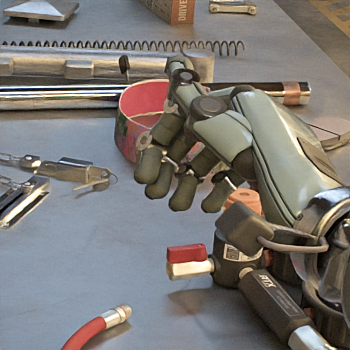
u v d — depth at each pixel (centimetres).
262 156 58.7
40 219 103.9
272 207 56.3
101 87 133.2
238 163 60.1
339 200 53.5
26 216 104.3
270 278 88.8
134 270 95.3
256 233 46.8
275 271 94.5
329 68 158.0
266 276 89.0
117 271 95.0
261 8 190.2
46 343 83.1
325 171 57.7
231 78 150.2
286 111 63.2
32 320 86.2
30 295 89.9
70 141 123.7
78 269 94.8
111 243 100.0
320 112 139.0
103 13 179.8
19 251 97.3
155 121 131.8
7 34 164.3
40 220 103.6
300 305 88.1
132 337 84.8
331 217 53.2
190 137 63.2
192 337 85.3
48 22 172.3
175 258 91.0
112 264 96.1
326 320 84.4
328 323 83.7
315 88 148.4
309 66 158.2
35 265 95.0
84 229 102.4
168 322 87.3
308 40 171.9
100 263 96.2
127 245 99.9
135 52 143.5
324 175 57.2
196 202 110.0
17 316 86.6
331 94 146.4
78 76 140.5
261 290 87.1
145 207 108.0
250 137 60.1
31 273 93.5
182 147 69.8
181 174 70.3
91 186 112.1
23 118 129.9
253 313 89.5
